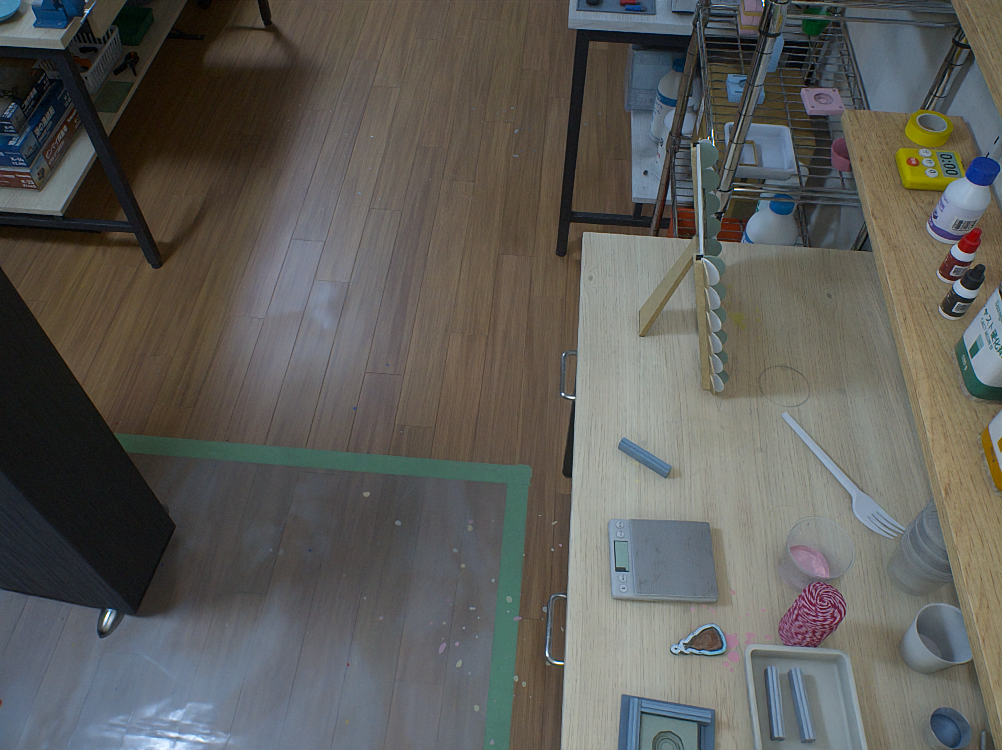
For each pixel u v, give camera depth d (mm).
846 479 1098
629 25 1791
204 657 1709
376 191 2553
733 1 1758
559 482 1956
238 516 1899
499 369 2152
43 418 1335
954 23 1113
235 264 2366
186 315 2253
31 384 1293
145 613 1763
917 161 1038
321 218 2480
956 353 874
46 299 2284
